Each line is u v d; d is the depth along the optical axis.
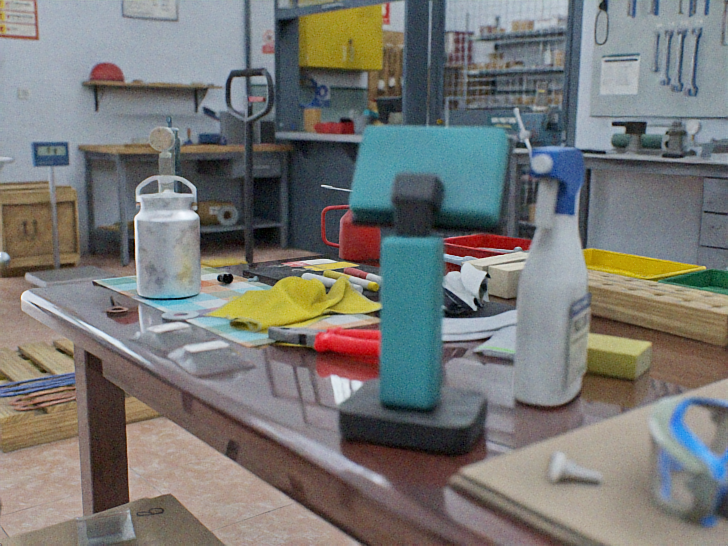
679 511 0.550
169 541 1.135
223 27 6.505
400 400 0.702
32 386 2.760
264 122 6.258
